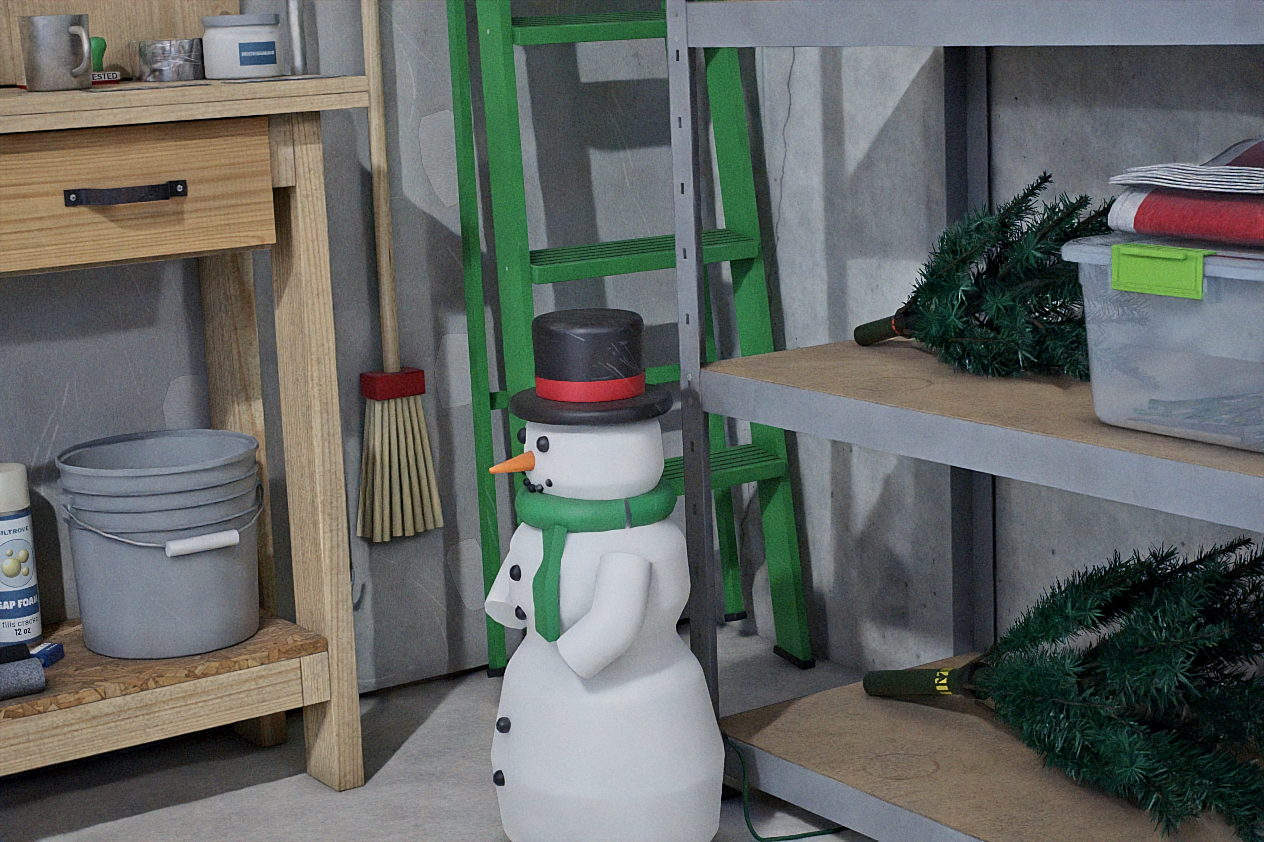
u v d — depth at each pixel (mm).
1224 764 2376
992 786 2483
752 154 3262
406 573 3185
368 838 2653
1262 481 1956
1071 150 2738
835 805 2528
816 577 3275
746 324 3207
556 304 3270
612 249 3060
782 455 3203
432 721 3072
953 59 2837
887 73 2996
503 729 2486
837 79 3082
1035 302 2477
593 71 3255
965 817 2395
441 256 3152
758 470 3160
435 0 3095
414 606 3199
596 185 3283
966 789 2477
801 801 2580
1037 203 2798
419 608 3204
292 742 3009
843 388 2463
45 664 2696
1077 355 2612
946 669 2696
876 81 3016
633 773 2411
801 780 2575
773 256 3254
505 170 2958
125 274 2893
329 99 2629
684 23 2558
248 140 2610
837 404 2427
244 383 2908
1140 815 2379
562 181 3249
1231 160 2257
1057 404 2321
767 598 3381
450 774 2860
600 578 2391
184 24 2876
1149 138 2632
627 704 2415
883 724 2704
